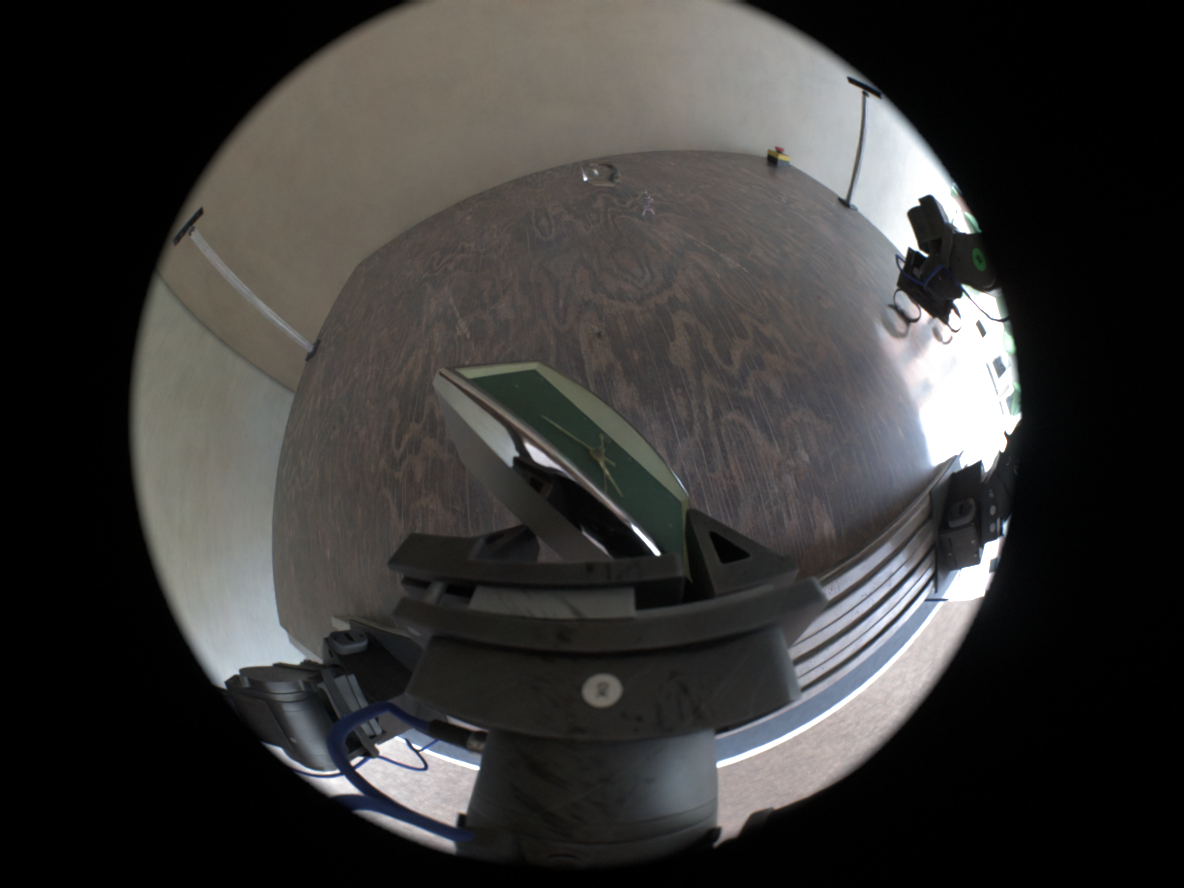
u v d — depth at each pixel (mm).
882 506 159
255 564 671
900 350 207
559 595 56
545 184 598
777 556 69
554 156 667
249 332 746
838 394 223
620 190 492
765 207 389
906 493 147
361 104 235
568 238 430
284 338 938
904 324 215
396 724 105
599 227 428
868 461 184
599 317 334
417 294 479
